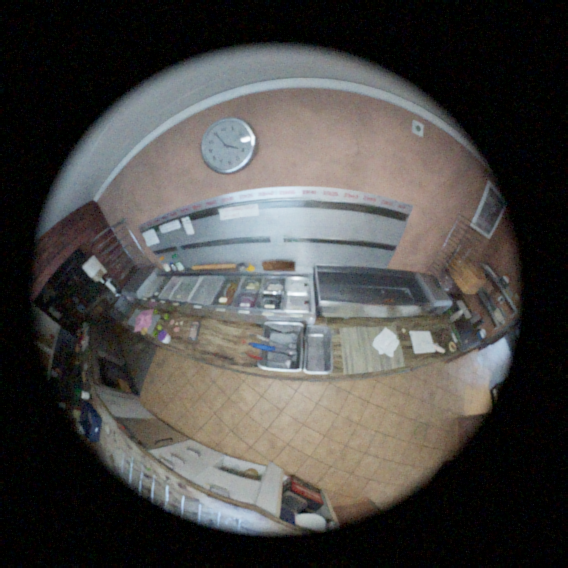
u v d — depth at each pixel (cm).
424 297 78.7
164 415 104.3
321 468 64.9
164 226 90.4
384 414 92.8
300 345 79.3
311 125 37.4
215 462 58.5
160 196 70.1
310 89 20.8
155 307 117.0
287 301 91.6
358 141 38.3
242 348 93.8
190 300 100.1
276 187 67.5
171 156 48.5
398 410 89.5
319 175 58.6
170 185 64.6
